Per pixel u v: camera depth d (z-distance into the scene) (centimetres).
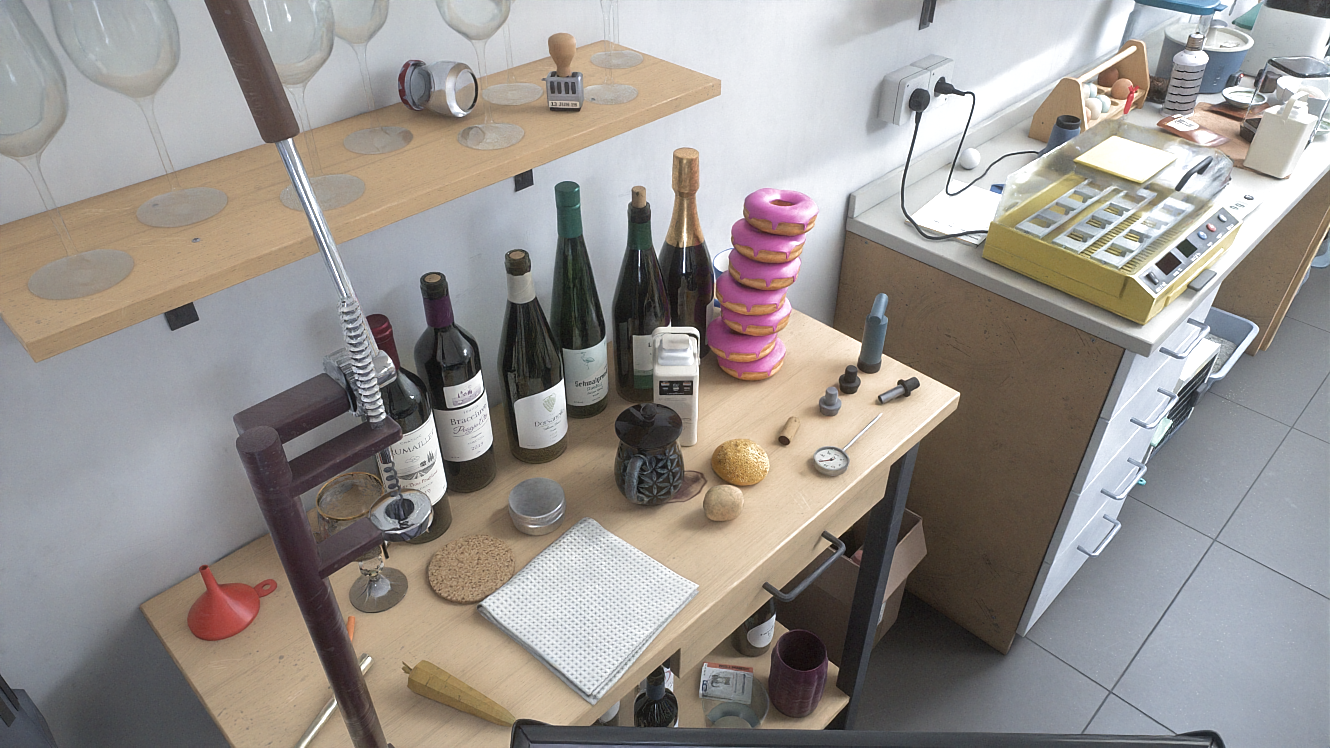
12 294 67.9
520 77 103.8
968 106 195.7
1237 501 239.0
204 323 93.3
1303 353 290.5
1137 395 165.9
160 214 77.8
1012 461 176.2
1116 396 154.4
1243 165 195.6
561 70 93.4
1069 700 193.0
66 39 74.1
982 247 168.7
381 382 66.0
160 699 110.5
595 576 104.5
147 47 78.6
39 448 87.0
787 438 121.9
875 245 176.9
